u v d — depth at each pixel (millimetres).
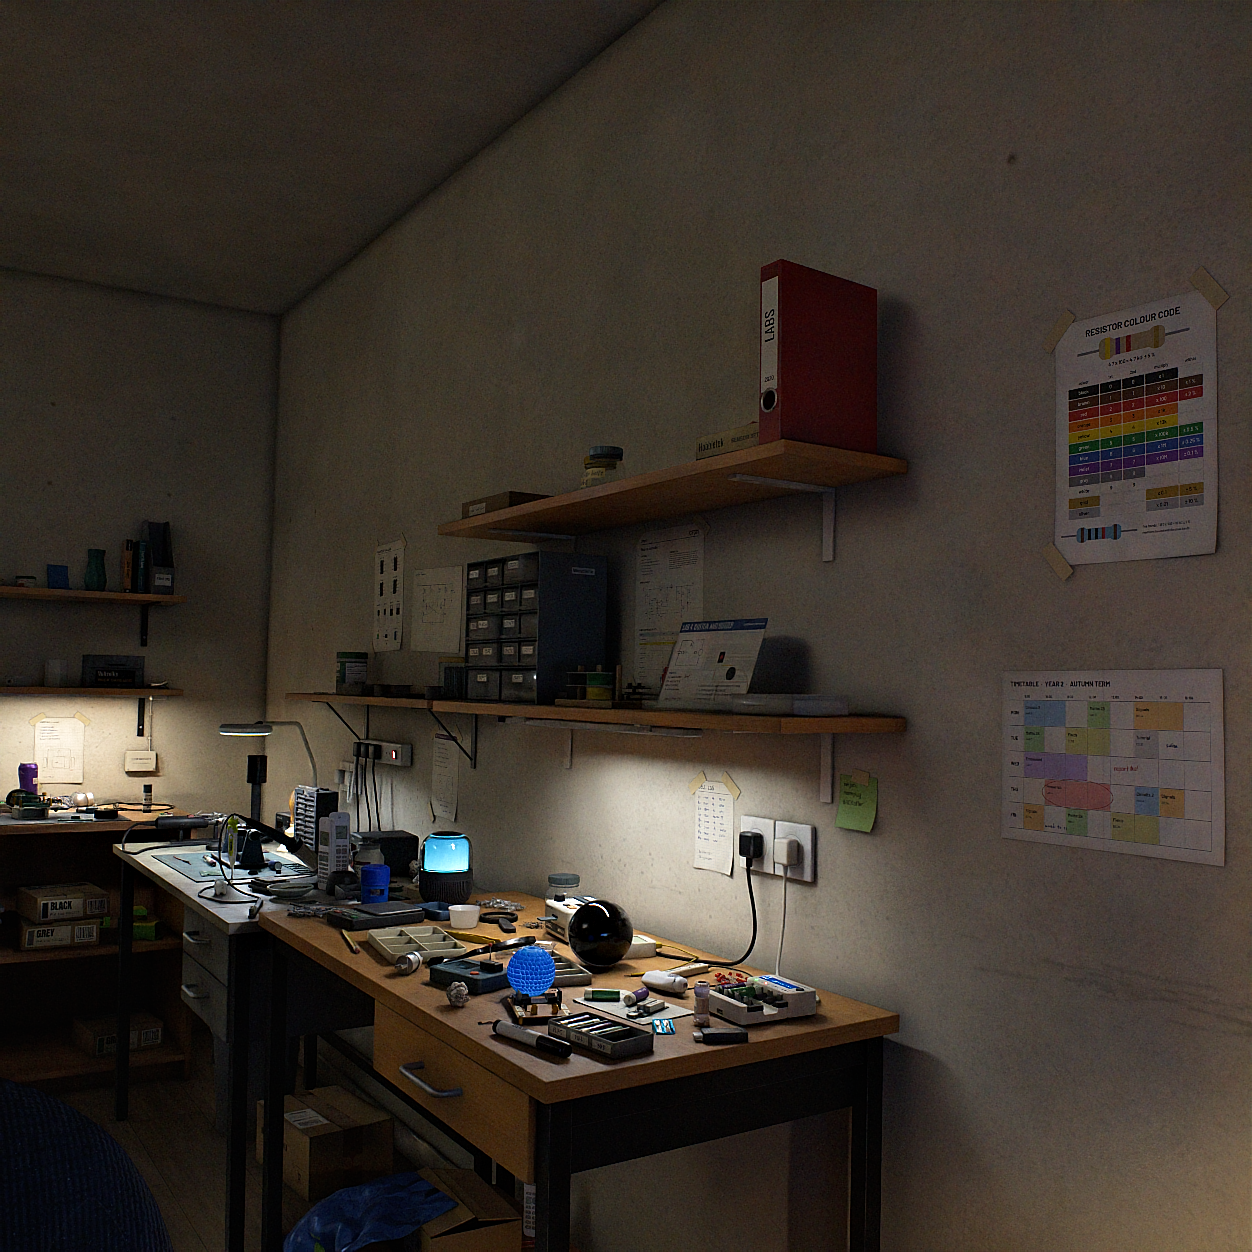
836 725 1565
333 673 3596
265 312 4195
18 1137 461
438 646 2954
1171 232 1332
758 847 1862
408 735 3092
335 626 3601
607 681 2018
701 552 2057
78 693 3608
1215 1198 1233
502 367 2735
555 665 2177
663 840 2112
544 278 2585
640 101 2291
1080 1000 1386
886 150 1722
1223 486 1269
